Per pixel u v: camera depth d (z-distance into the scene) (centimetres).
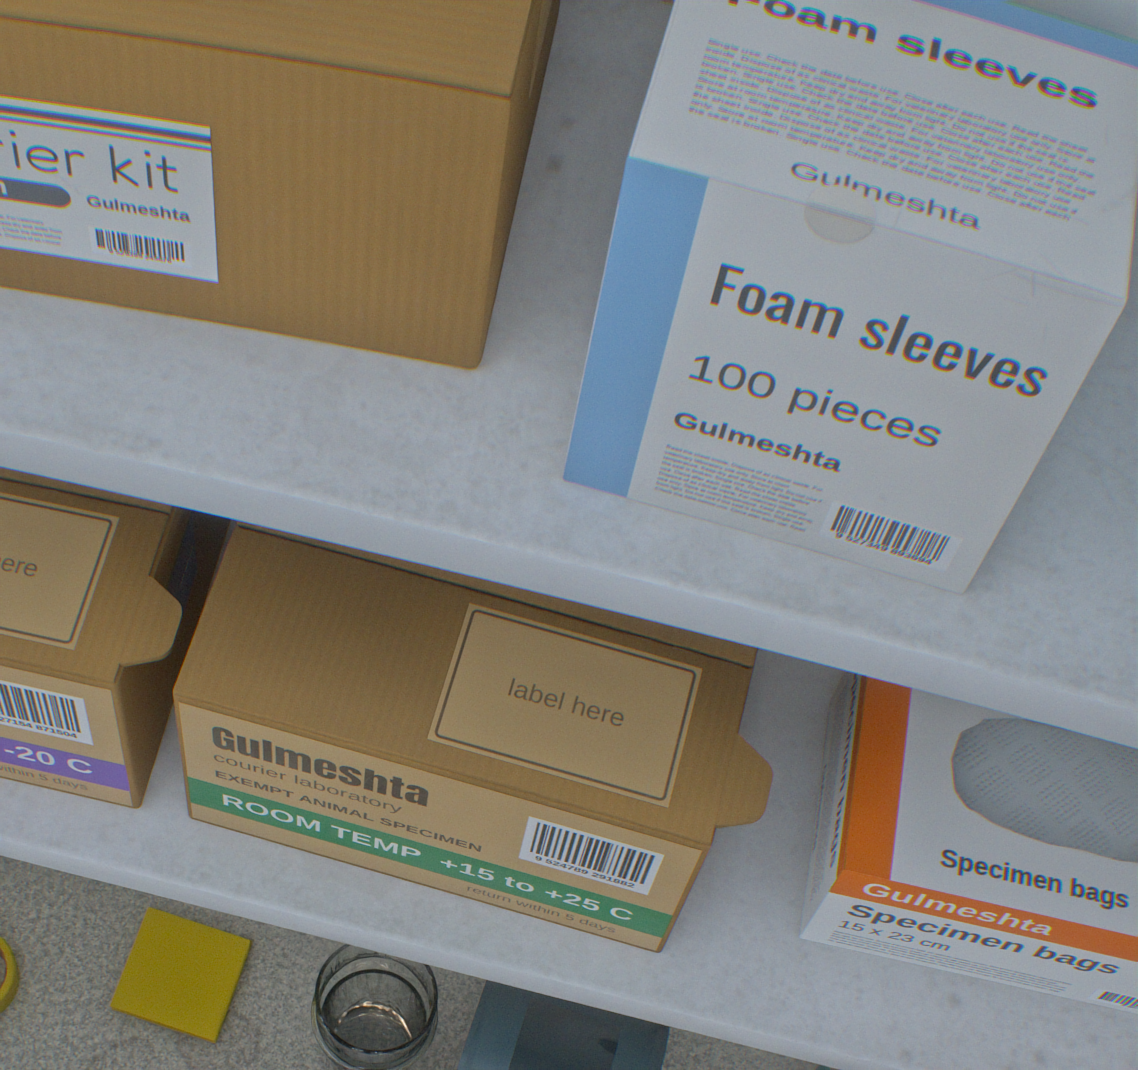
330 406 54.9
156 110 48.0
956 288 42.8
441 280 52.1
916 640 52.9
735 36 43.8
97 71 47.1
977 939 79.1
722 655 74.8
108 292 55.3
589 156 58.9
